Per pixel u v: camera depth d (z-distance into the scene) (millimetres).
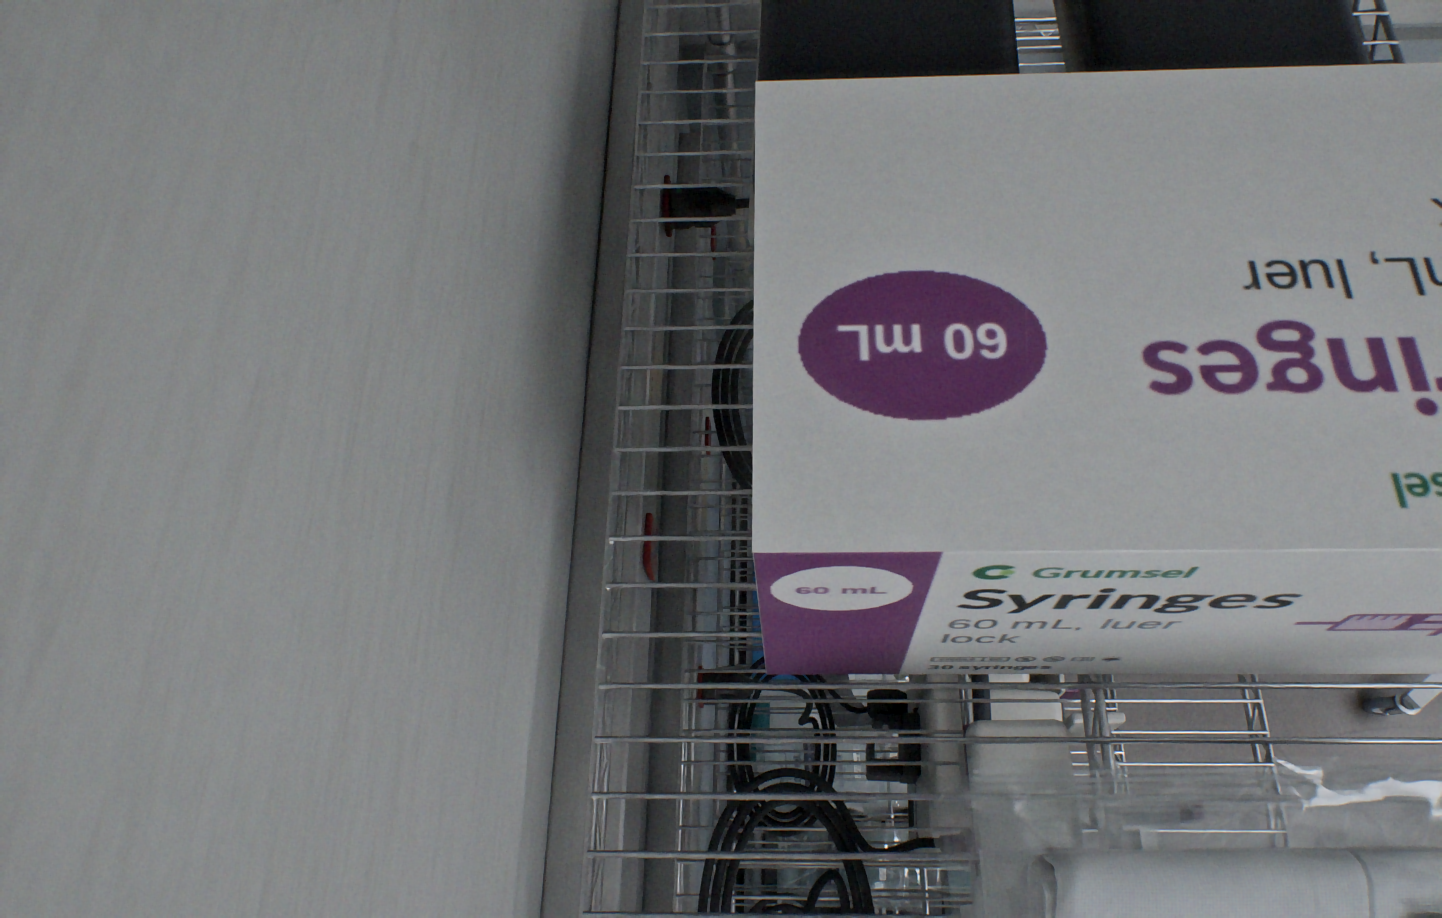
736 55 1128
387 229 335
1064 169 389
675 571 989
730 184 596
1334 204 376
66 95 186
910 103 406
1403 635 405
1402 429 337
